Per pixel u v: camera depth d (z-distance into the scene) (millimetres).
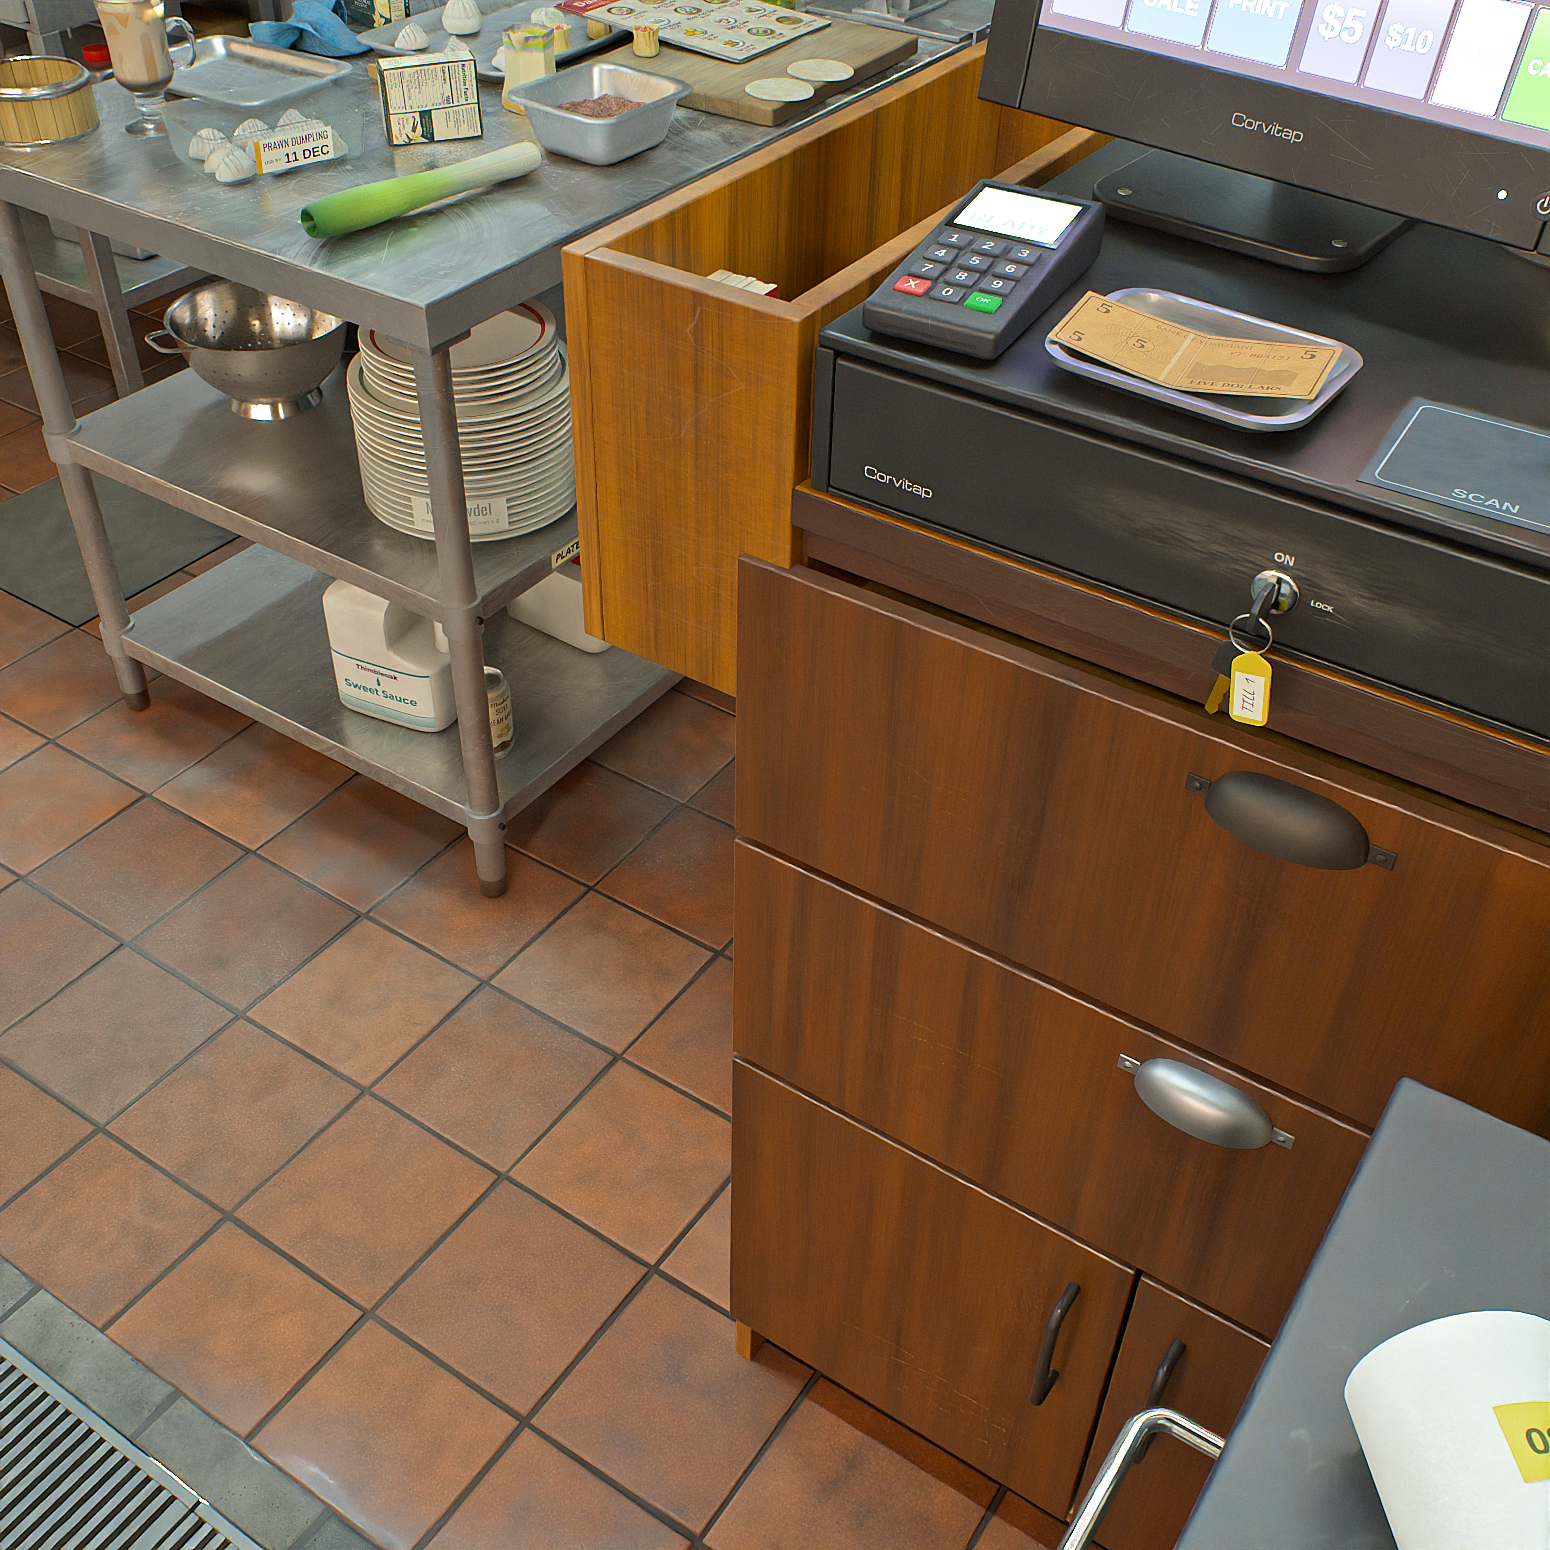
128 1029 1947
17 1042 1928
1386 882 880
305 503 2012
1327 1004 947
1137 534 856
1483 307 947
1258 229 1000
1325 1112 998
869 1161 1296
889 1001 1175
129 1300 1672
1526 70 836
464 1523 1502
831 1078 1265
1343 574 802
